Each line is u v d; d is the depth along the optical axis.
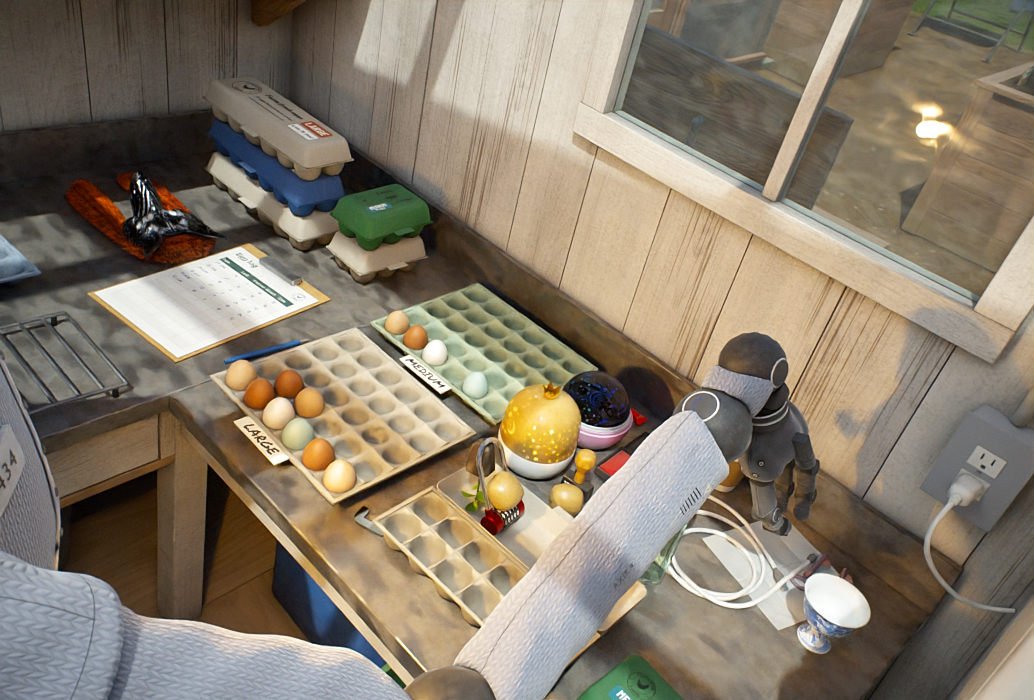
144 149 1.843
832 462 1.357
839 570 1.339
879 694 1.430
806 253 1.265
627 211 1.476
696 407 1.019
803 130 1.232
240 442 1.293
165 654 0.637
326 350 1.470
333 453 1.251
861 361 1.277
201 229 1.659
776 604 1.259
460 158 1.713
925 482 1.220
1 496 0.711
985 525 1.185
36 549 0.782
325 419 1.331
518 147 1.599
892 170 5.271
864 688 1.183
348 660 0.779
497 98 1.600
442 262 1.793
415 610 1.128
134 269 1.567
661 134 1.415
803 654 1.203
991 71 7.388
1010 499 1.153
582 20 1.427
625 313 1.544
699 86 1.891
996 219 4.338
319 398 1.322
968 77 7.135
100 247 1.597
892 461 1.291
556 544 0.968
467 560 1.195
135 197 1.638
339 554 1.172
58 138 1.717
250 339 1.480
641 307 1.514
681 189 1.372
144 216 1.640
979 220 4.386
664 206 1.424
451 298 1.652
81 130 1.738
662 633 1.179
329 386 1.384
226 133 1.744
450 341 1.543
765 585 1.282
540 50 1.502
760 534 1.360
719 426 1.004
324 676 0.741
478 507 1.281
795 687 1.160
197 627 0.685
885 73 6.832
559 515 1.256
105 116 1.773
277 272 1.623
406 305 1.648
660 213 1.432
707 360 1.453
